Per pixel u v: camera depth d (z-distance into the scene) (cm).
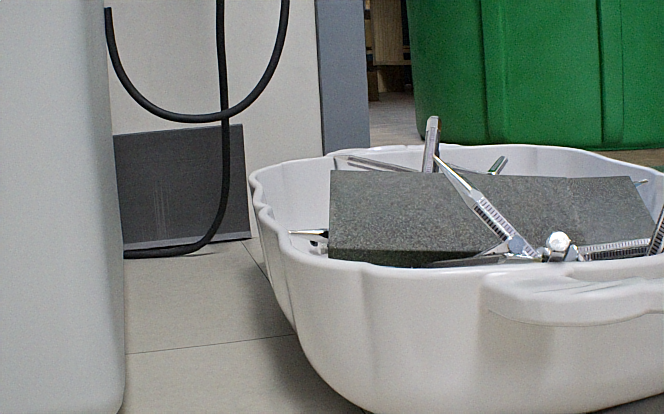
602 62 107.1
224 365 38.8
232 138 65.6
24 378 26.7
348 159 54.7
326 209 57.5
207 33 63.9
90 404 27.7
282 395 34.9
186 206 65.5
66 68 25.7
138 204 64.5
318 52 66.0
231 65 64.9
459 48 119.4
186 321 46.0
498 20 111.4
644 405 30.3
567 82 110.0
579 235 38.5
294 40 65.9
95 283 27.4
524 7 110.1
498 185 41.3
